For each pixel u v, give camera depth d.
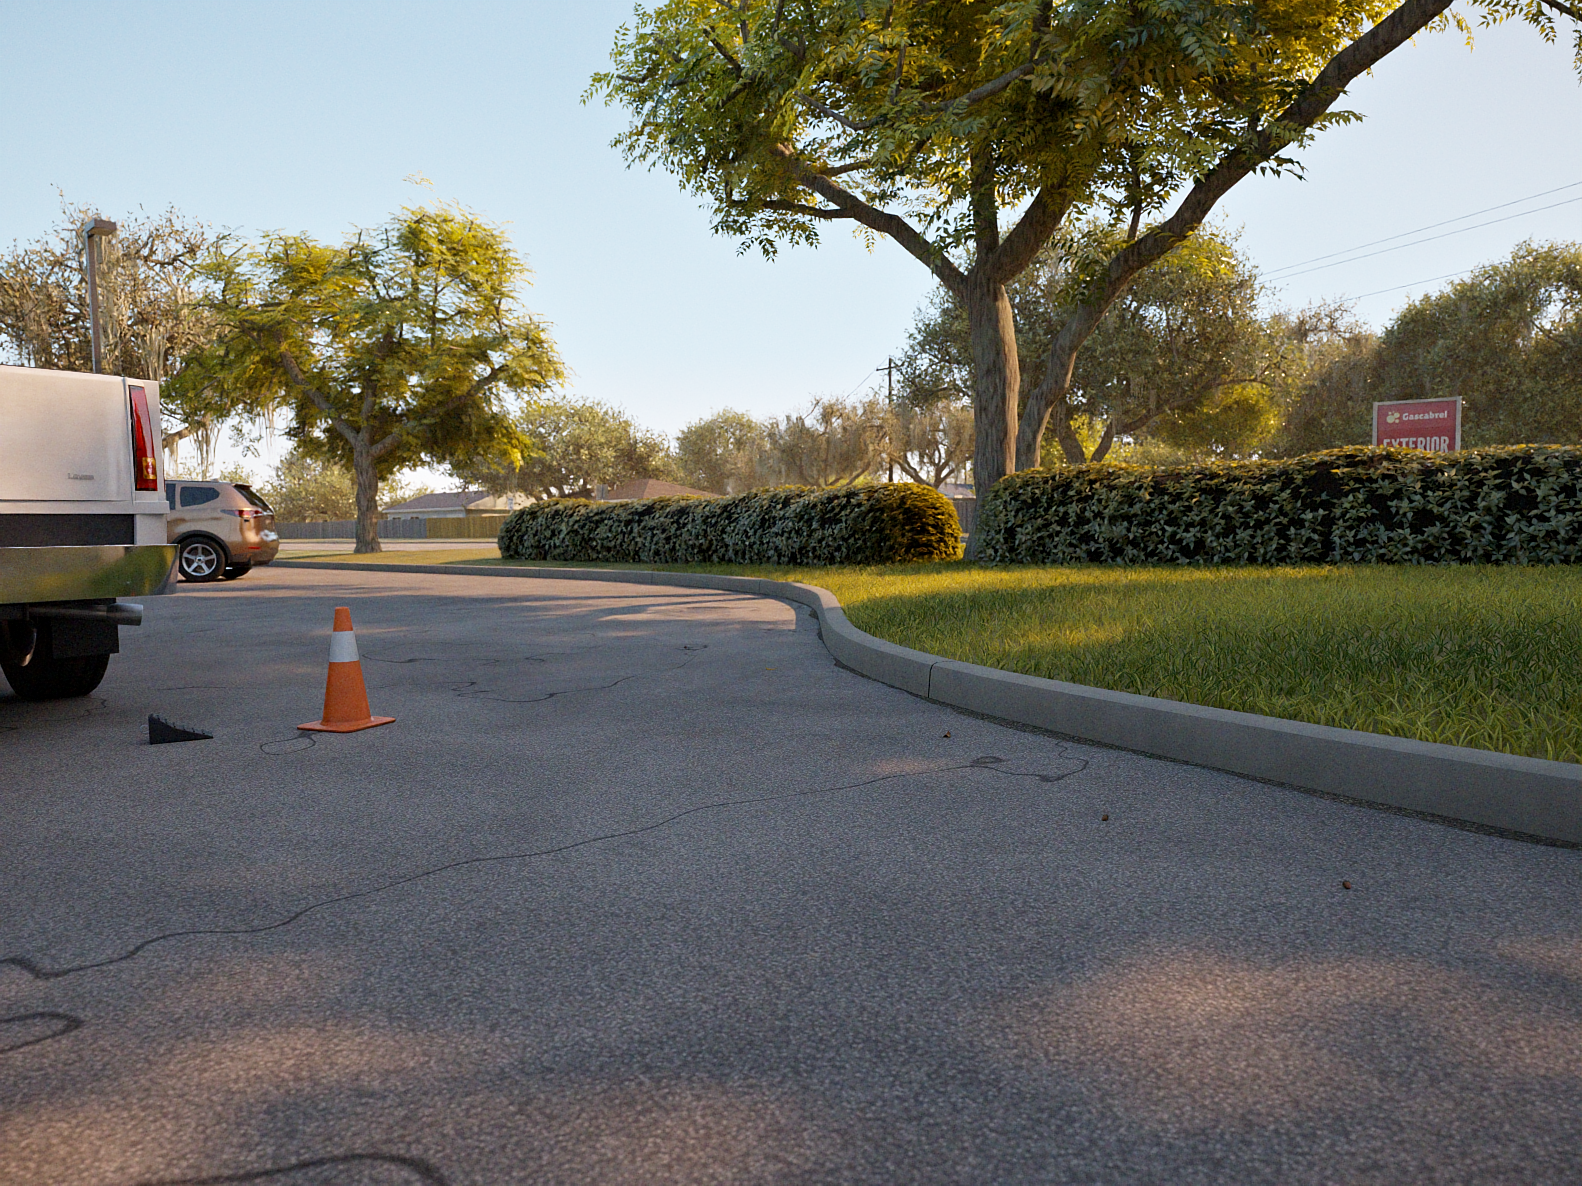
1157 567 8.635
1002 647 4.621
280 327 27.258
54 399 3.910
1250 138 9.150
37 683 4.755
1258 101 9.161
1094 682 3.828
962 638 4.964
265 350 26.667
